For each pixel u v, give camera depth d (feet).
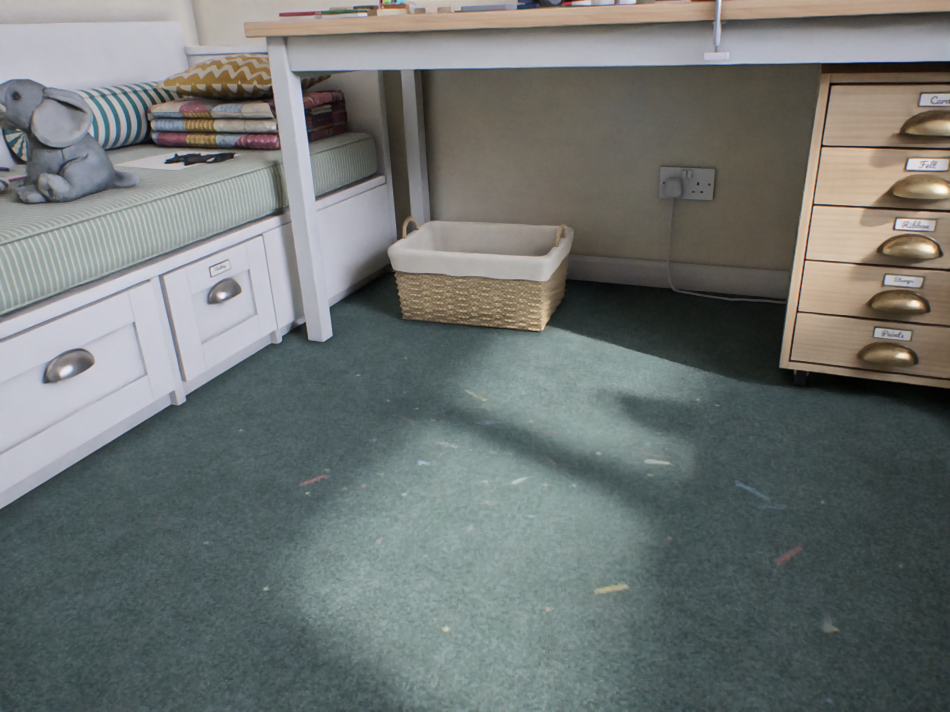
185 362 5.175
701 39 4.233
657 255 7.028
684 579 3.426
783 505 3.908
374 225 7.300
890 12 3.743
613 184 6.924
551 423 4.789
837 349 4.806
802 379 5.070
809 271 4.683
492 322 6.270
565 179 7.081
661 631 3.143
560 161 7.030
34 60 6.225
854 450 4.366
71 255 4.271
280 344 6.154
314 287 5.966
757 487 4.064
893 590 3.312
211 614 3.334
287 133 5.496
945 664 2.932
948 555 3.508
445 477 4.266
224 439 4.757
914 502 3.890
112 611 3.374
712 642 3.078
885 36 3.897
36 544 3.842
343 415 4.991
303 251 5.867
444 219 7.744
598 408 4.948
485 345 5.977
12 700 2.941
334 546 3.738
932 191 4.185
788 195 6.383
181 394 5.224
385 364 5.714
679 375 5.353
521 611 3.280
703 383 5.224
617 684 2.903
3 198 4.819
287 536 3.825
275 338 6.150
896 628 3.110
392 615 3.287
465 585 3.444
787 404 4.902
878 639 3.060
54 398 4.287
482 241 6.945
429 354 5.856
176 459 4.556
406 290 6.394
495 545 3.698
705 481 4.134
